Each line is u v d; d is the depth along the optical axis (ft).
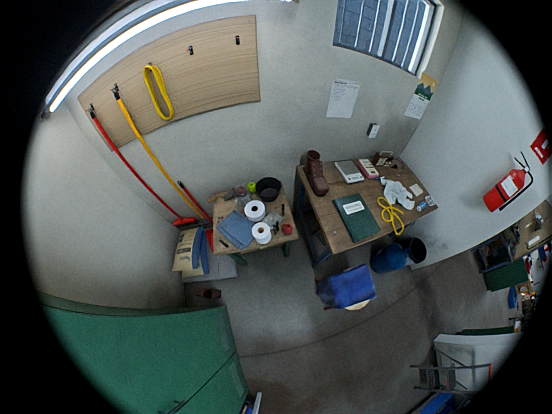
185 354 1.164
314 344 3.076
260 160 3.122
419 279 3.956
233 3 0.612
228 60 1.292
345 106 2.387
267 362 2.716
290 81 1.830
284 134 2.711
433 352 2.083
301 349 2.991
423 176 3.390
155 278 2.627
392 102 2.350
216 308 2.825
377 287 3.987
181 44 0.843
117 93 0.807
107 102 0.815
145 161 2.072
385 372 2.176
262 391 2.081
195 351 1.398
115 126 1.190
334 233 2.518
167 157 2.251
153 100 1.226
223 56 1.219
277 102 2.110
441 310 3.032
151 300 2.174
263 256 4.615
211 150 2.529
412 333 2.830
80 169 0.887
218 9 0.629
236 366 2.227
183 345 1.248
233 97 1.796
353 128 2.900
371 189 3.133
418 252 3.760
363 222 2.566
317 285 3.904
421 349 2.345
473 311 2.392
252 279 4.178
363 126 2.887
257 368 2.573
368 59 1.539
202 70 1.282
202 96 1.607
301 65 1.620
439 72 1.453
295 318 3.551
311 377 2.420
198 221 4.420
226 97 1.760
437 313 3.012
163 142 1.970
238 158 2.904
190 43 0.888
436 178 2.929
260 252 4.686
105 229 1.471
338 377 2.350
